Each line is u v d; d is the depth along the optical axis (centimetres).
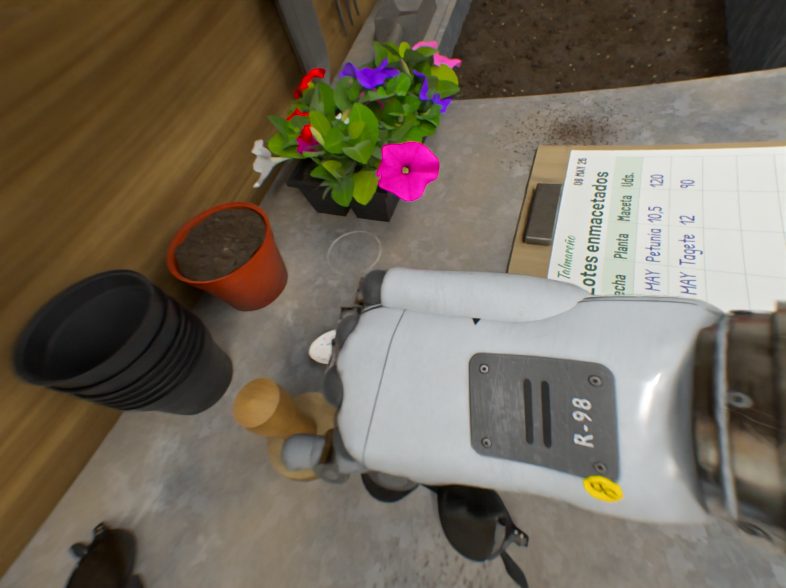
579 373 11.3
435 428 13.2
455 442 13.0
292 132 43.8
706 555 24.7
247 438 34.2
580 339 11.6
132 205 35.9
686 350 10.7
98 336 32.1
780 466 8.8
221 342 40.6
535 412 11.8
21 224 29.2
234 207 40.6
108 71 33.2
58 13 30.2
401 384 13.6
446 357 13.0
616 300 12.1
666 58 66.1
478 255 39.9
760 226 34.9
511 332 12.6
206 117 42.4
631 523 25.9
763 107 42.6
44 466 33.2
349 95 41.6
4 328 29.3
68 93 30.9
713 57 62.1
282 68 53.5
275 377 36.9
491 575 25.8
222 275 35.4
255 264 36.0
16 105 28.4
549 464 11.8
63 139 30.8
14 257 29.1
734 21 63.1
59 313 29.9
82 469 36.0
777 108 42.1
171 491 33.2
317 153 38.6
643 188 39.6
